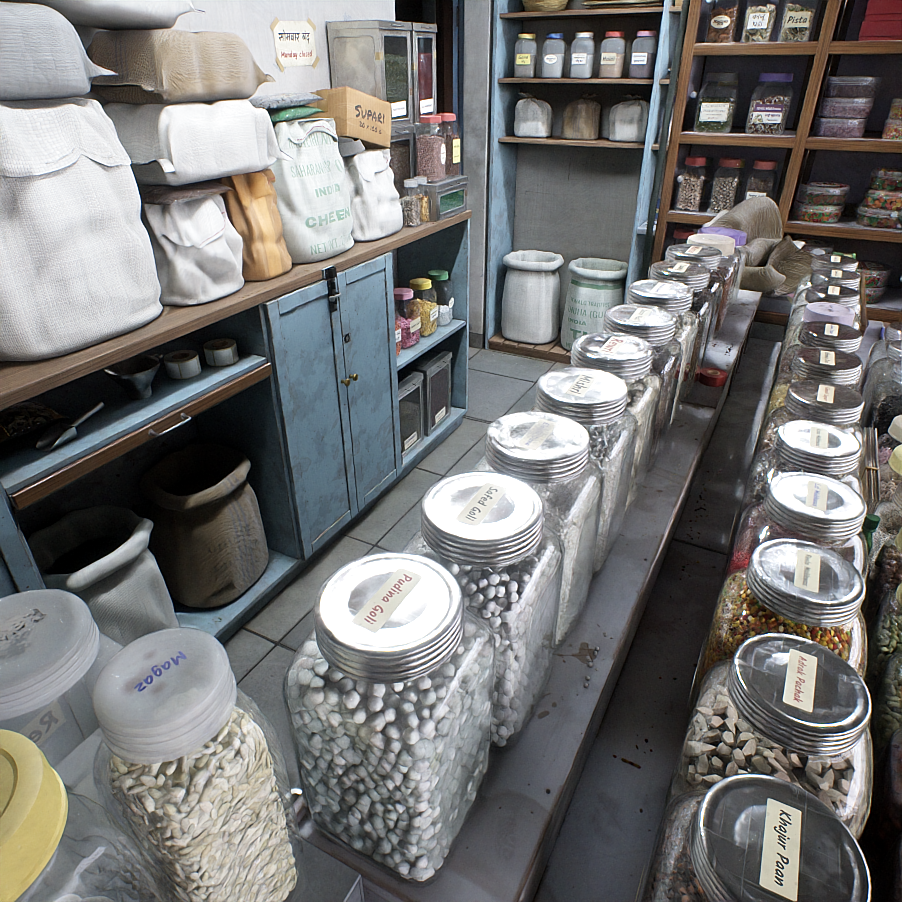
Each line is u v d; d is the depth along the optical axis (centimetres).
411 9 700.1
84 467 145.7
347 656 34.2
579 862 53.6
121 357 148.3
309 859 38.2
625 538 72.5
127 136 158.6
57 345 140.8
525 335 409.0
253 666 202.6
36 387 132.7
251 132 171.9
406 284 313.2
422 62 253.0
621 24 337.7
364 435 247.7
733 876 33.0
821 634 51.0
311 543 233.1
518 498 45.8
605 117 360.9
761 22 185.6
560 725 52.1
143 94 154.2
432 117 247.3
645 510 77.0
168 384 176.0
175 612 208.9
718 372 107.0
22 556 137.6
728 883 32.6
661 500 78.7
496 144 364.8
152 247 168.0
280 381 197.0
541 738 51.1
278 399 199.7
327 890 36.8
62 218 134.7
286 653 206.5
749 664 44.6
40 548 172.1
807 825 35.2
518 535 42.2
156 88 150.1
